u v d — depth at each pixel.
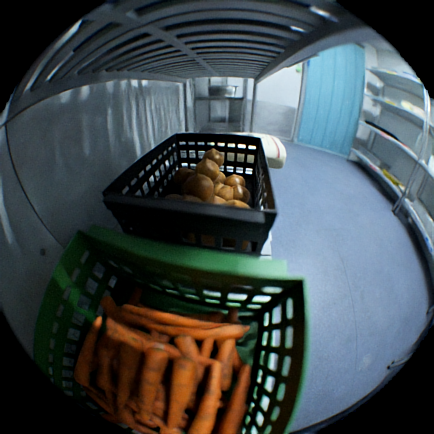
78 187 0.264
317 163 1.316
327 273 0.495
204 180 0.330
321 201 0.845
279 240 0.631
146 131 0.539
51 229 0.182
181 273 0.151
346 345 0.250
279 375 0.083
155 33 0.084
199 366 0.129
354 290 0.412
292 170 1.131
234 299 0.198
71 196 0.244
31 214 0.123
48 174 0.162
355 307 0.356
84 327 0.125
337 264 0.520
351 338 0.263
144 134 0.530
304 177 1.060
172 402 0.064
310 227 0.685
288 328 0.120
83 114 0.212
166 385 0.102
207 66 0.358
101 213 0.365
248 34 0.113
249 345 0.188
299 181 1.008
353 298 0.388
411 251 0.450
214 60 0.287
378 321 0.258
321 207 0.802
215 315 0.187
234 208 0.196
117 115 0.343
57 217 0.202
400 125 0.600
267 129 1.758
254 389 0.110
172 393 0.077
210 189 0.337
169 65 0.296
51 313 0.070
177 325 0.177
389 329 0.187
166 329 0.173
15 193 0.073
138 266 0.174
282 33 0.085
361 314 0.322
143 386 0.075
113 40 0.060
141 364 0.116
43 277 0.136
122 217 0.257
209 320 0.182
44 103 0.078
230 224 0.191
